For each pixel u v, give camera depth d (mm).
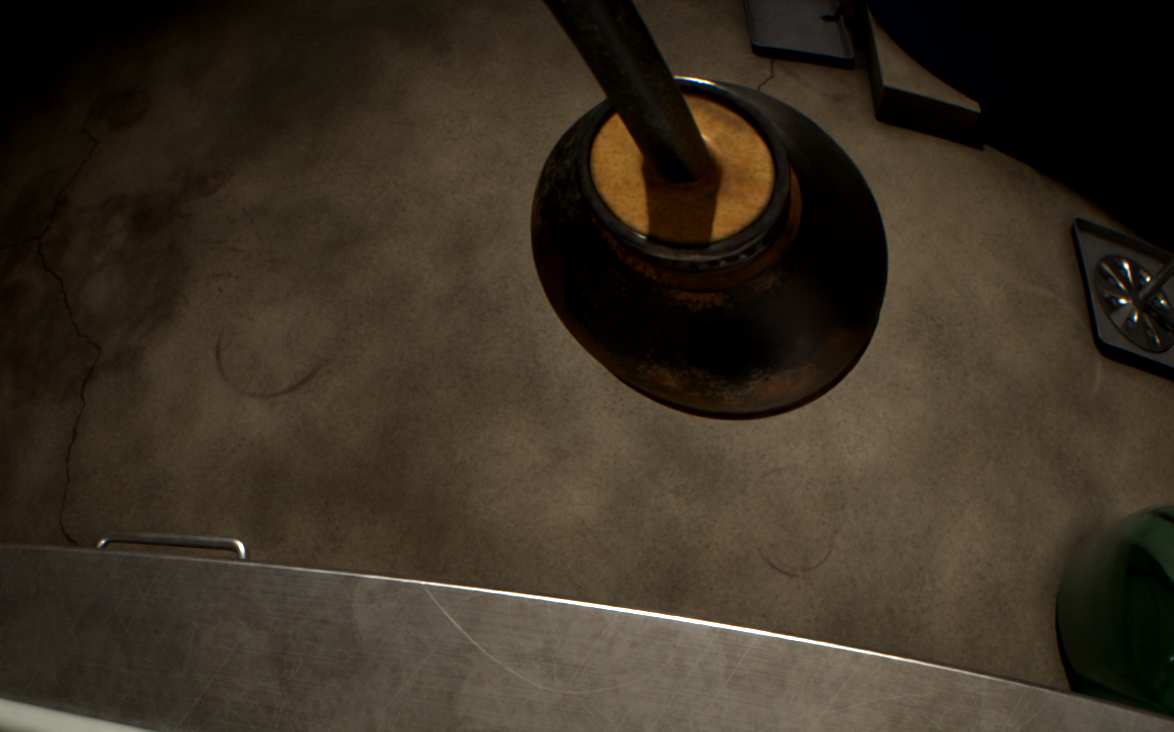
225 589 446
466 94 1245
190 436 1417
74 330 1494
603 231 75
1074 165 872
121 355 1459
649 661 387
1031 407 1017
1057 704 329
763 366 82
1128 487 970
